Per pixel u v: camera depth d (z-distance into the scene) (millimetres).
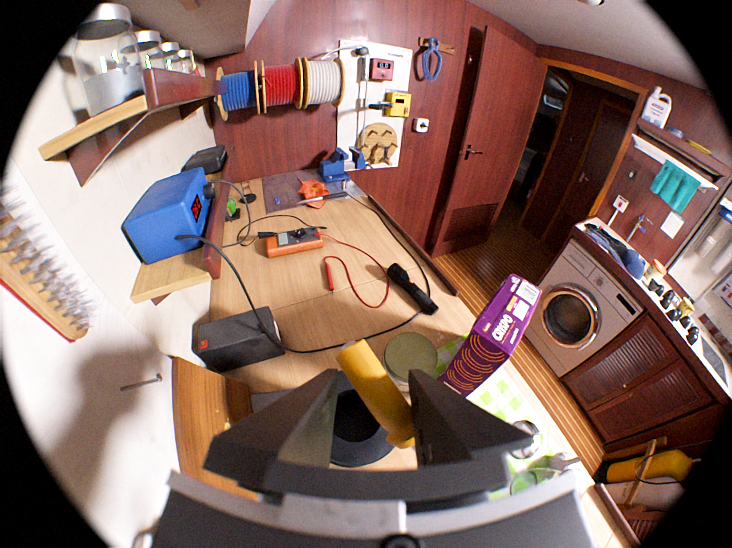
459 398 77
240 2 194
